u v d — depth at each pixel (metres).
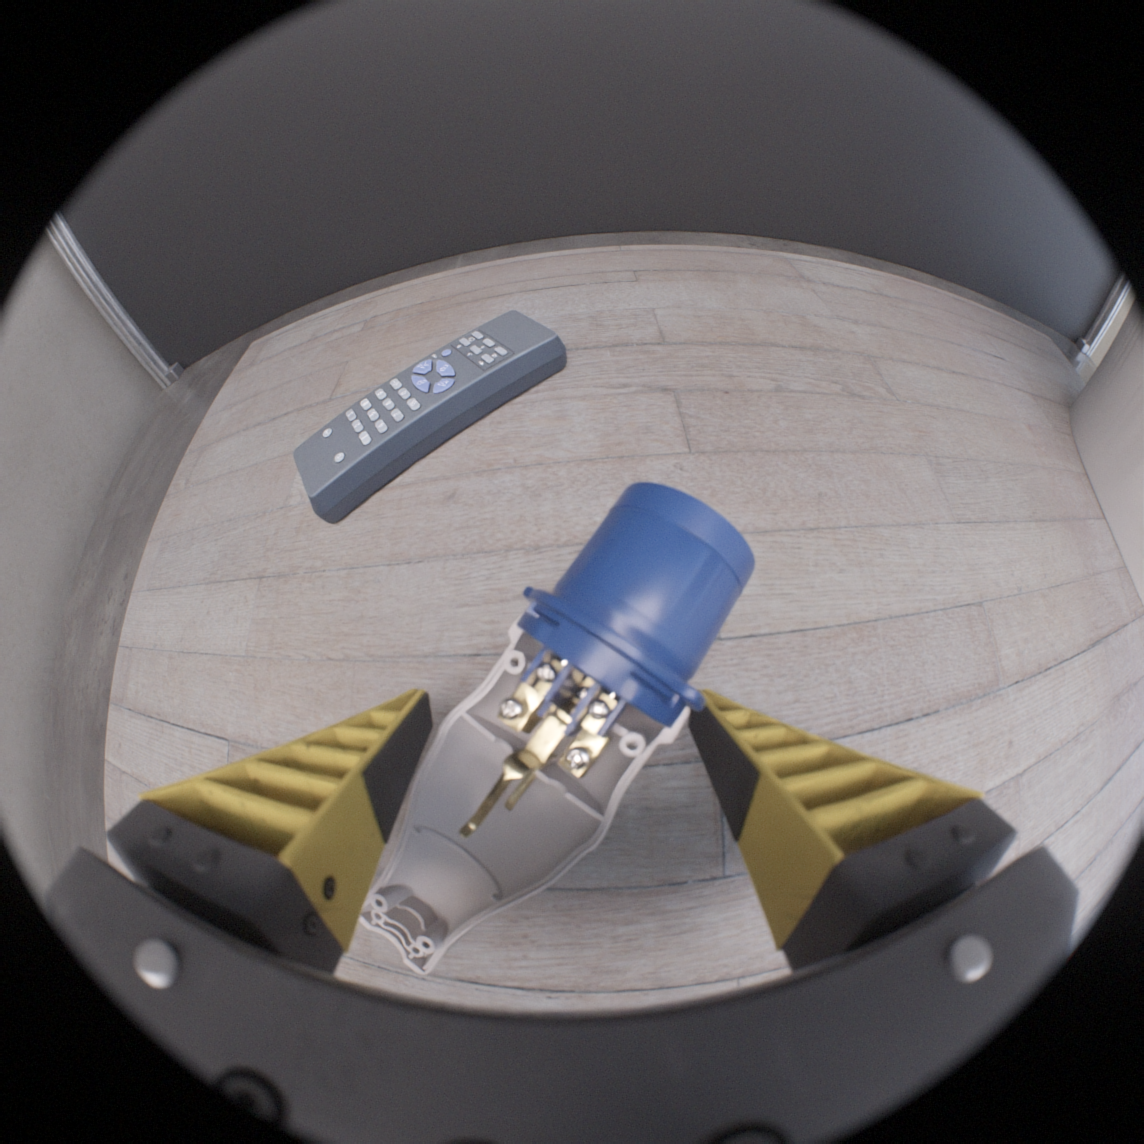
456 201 0.250
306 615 0.160
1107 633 0.099
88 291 0.155
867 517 0.151
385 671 0.147
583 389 0.195
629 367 0.200
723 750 0.090
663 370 0.197
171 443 0.256
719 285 0.233
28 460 0.151
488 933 0.104
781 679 0.130
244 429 0.231
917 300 0.228
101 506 0.252
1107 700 0.085
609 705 0.100
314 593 0.165
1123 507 0.104
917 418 0.171
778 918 0.052
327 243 0.260
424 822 0.110
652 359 0.201
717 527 0.097
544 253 0.276
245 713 0.144
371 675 0.146
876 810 0.055
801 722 0.123
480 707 0.118
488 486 0.176
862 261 0.260
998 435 0.163
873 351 0.196
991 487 0.149
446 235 0.280
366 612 0.158
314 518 0.183
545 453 0.180
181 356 0.314
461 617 0.152
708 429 0.177
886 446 0.165
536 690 0.105
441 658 0.147
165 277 0.215
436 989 0.093
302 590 0.166
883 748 0.113
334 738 0.085
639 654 0.087
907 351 0.197
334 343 0.257
